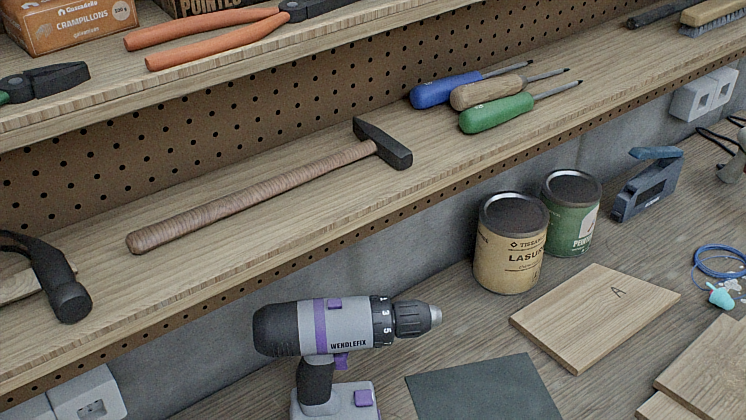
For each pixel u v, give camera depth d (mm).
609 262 1211
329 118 831
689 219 1301
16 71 518
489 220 1094
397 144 764
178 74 503
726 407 940
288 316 787
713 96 1416
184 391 982
